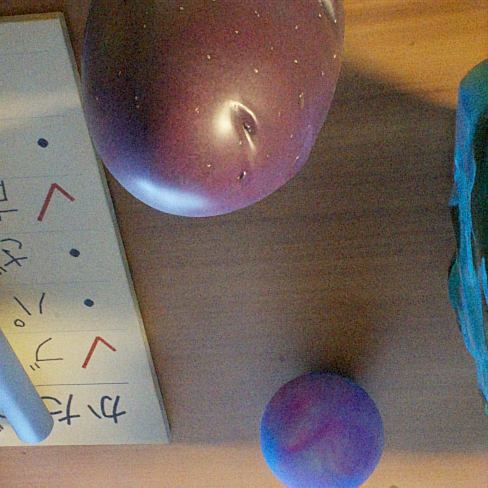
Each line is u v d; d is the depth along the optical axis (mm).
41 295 350
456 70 294
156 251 340
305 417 333
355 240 328
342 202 321
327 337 350
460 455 371
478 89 252
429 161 310
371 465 339
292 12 221
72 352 362
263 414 348
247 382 365
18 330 360
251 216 328
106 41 219
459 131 267
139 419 375
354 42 293
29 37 300
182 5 213
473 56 291
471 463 372
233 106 208
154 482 397
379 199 319
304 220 327
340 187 319
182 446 386
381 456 376
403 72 296
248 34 212
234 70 208
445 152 308
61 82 307
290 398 339
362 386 360
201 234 334
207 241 335
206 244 336
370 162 313
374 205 321
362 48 294
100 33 223
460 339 344
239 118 210
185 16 211
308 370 359
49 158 321
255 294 344
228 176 212
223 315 351
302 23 222
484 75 252
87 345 360
